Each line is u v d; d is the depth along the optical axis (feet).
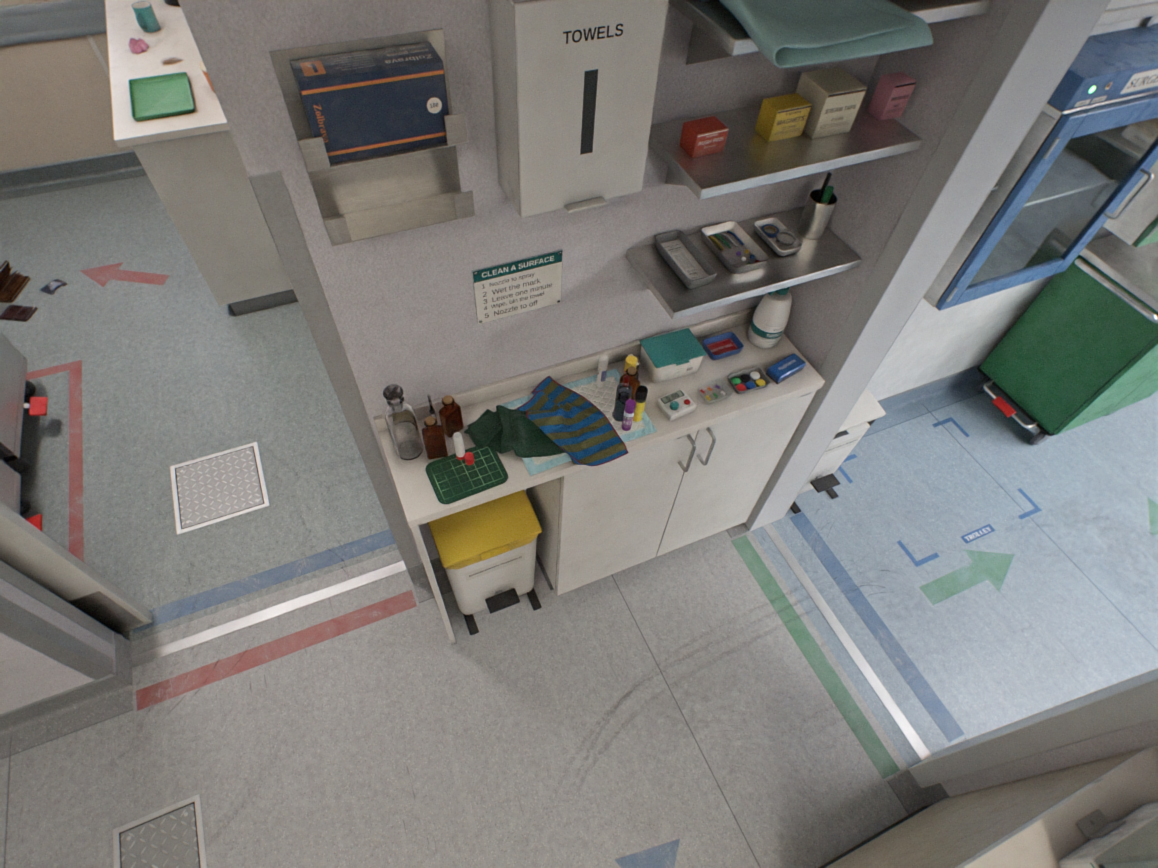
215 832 6.141
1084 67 4.799
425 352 4.886
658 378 5.676
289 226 3.682
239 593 7.523
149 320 10.024
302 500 8.282
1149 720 4.130
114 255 10.870
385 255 4.092
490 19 3.244
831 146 4.069
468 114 3.608
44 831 6.086
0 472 7.413
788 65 3.025
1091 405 8.323
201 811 6.234
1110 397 8.404
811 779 6.634
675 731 6.848
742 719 6.948
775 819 6.408
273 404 9.169
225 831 6.149
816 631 7.559
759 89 4.271
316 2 2.926
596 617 7.543
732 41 3.102
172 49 8.988
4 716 6.374
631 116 3.576
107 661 6.544
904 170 4.560
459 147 3.736
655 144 4.039
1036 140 5.119
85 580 6.246
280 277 9.953
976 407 9.714
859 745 6.846
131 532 7.918
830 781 6.630
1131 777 4.010
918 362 8.759
